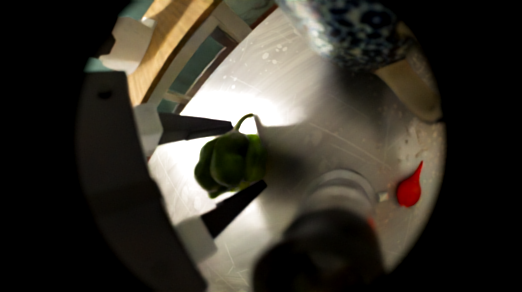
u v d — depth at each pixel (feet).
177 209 0.545
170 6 1.079
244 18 3.418
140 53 1.111
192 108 0.540
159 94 1.122
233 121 0.459
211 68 3.981
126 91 0.165
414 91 0.168
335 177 0.292
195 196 0.505
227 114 0.470
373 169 0.298
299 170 0.370
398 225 0.257
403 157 0.270
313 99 0.367
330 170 0.315
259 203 0.406
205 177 0.299
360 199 0.192
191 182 0.517
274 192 0.391
